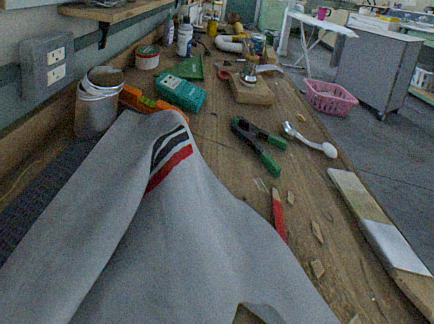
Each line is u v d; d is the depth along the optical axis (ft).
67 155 0.897
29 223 0.648
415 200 3.046
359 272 0.614
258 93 1.426
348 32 4.829
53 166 0.841
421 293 0.557
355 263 0.634
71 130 1.047
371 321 0.523
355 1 11.781
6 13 0.776
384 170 3.526
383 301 0.560
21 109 0.888
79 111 0.977
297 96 1.598
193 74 1.737
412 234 2.598
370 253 0.662
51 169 0.828
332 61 6.415
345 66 5.865
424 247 2.472
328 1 13.432
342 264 0.628
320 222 0.738
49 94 0.917
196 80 1.698
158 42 2.588
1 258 0.566
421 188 3.252
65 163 0.859
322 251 0.655
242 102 1.434
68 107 1.114
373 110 5.368
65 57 0.991
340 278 0.597
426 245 2.495
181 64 1.930
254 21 14.884
